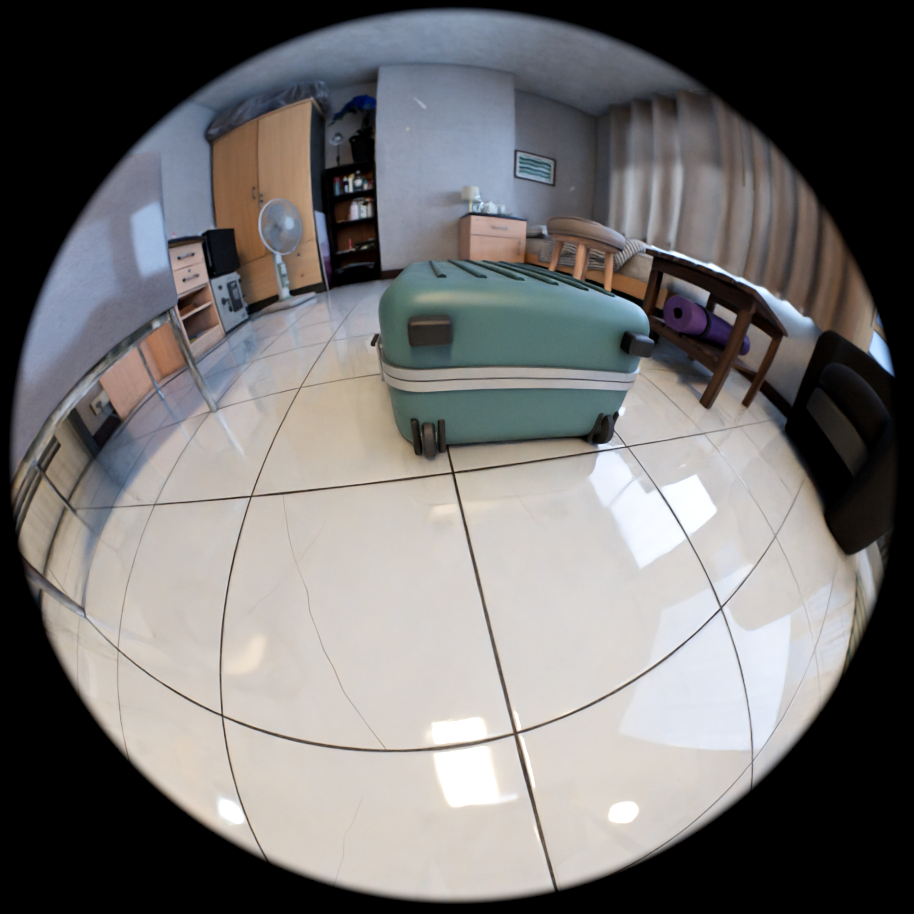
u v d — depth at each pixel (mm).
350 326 798
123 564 148
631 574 221
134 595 127
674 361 723
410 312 206
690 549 229
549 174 1374
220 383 567
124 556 158
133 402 568
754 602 144
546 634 189
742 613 143
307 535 257
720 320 438
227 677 120
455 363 247
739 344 327
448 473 327
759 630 111
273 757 72
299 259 1376
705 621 158
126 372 485
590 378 268
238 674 128
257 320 1227
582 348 243
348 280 1754
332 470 327
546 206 1668
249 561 223
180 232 529
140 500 248
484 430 317
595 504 290
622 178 1000
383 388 474
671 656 144
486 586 226
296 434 381
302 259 1385
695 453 358
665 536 248
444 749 114
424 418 294
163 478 295
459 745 117
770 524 220
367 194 1360
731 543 220
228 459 338
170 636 120
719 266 682
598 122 707
